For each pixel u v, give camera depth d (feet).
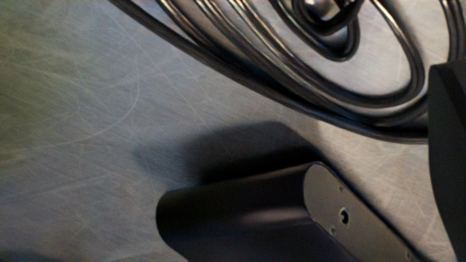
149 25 0.930
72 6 0.990
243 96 1.054
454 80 0.316
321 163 1.100
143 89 1.093
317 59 0.963
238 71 0.979
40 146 1.280
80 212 1.434
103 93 1.123
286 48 0.960
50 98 1.164
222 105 1.080
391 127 1.034
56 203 1.427
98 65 1.073
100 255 1.561
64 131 1.227
